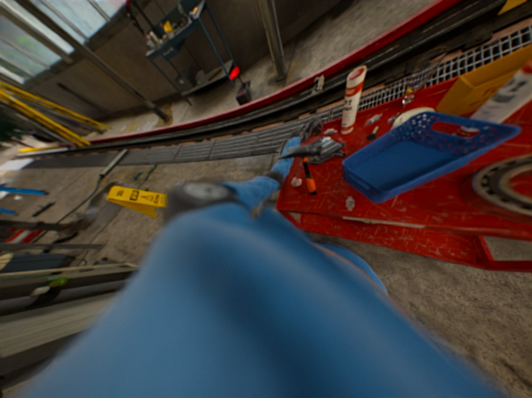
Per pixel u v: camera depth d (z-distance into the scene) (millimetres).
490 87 525
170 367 79
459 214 473
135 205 2373
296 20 3041
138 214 2871
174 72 4495
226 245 106
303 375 60
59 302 812
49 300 750
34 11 3425
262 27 3220
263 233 172
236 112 2958
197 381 72
